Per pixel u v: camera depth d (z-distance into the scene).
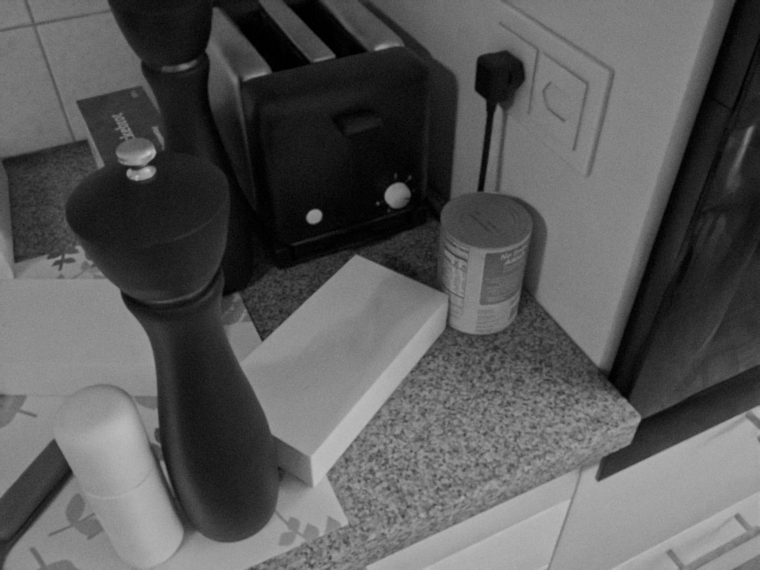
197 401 0.391
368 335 0.575
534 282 0.660
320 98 0.586
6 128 0.818
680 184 0.485
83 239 0.303
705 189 0.442
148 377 0.565
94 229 0.302
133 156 0.301
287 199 0.633
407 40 0.748
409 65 0.613
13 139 0.829
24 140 0.835
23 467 0.535
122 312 0.595
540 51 0.536
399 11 0.744
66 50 0.793
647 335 0.537
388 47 0.647
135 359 0.558
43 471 0.513
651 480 0.788
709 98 0.441
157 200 0.308
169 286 0.322
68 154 0.851
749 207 0.474
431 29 0.693
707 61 0.422
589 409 0.571
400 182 0.678
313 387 0.536
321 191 0.644
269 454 0.454
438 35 0.684
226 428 0.409
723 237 0.484
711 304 0.539
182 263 0.313
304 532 0.495
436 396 0.582
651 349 0.543
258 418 0.434
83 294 0.612
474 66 0.641
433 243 0.724
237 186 0.615
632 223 0.510
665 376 0.585
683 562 1.092
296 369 0.549
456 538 0.654
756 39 0.399
